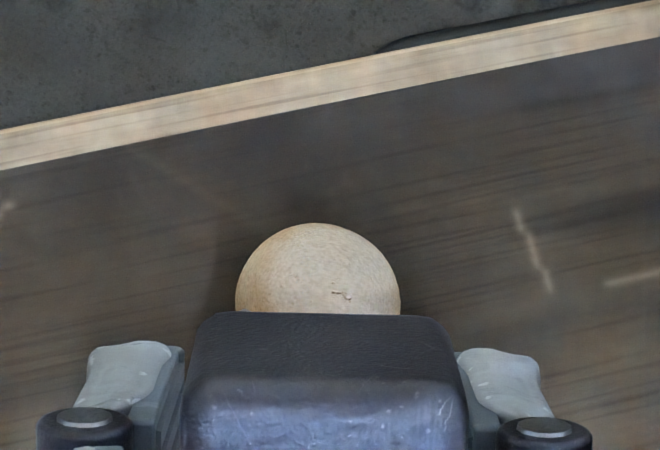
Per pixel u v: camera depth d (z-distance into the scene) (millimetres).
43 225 340
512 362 269
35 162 342
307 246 321
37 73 1261
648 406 348
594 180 355
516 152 354
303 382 153
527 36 358
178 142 346
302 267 318
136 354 267
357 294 318
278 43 1286
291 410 152
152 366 264
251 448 152
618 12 362
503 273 349
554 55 358
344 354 161
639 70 360
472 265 349
